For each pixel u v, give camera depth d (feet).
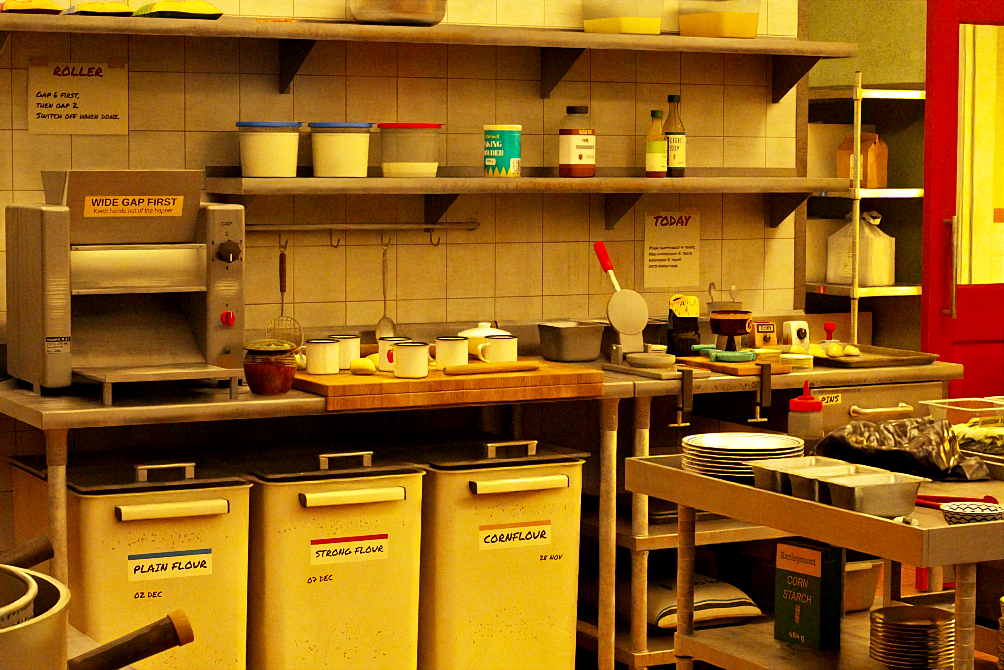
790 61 20.881
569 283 20.268
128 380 15.760
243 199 18.245
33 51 17.734
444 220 19.611
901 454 13.465
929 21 23.411
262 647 16.707
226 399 16.235
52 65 17.799
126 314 17.112
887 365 19.058
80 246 16.353
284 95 18.798
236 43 18.556
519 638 17.561
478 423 19.724
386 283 19.086
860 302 30.082
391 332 19.180
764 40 19.919
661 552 20.965
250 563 16.838
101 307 17.095
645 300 20.673
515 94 19.858
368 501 16.675
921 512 12.189
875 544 11.416
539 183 19.033
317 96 18.943
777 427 19.043
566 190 19.158
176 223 16.888
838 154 28.670
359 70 19.112
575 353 19.277
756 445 13.644
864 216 28.450
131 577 15.947
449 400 16.863
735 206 21.079
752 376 18.258
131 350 16.768
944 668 12.127
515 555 17.471
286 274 18.927
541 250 20.103
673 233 20.745
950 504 11.640
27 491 17.040
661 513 18.491
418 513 17.018
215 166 18.520
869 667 12.930
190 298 17.188
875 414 18.687
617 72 20.348
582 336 19.281
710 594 18.907
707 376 18.031
